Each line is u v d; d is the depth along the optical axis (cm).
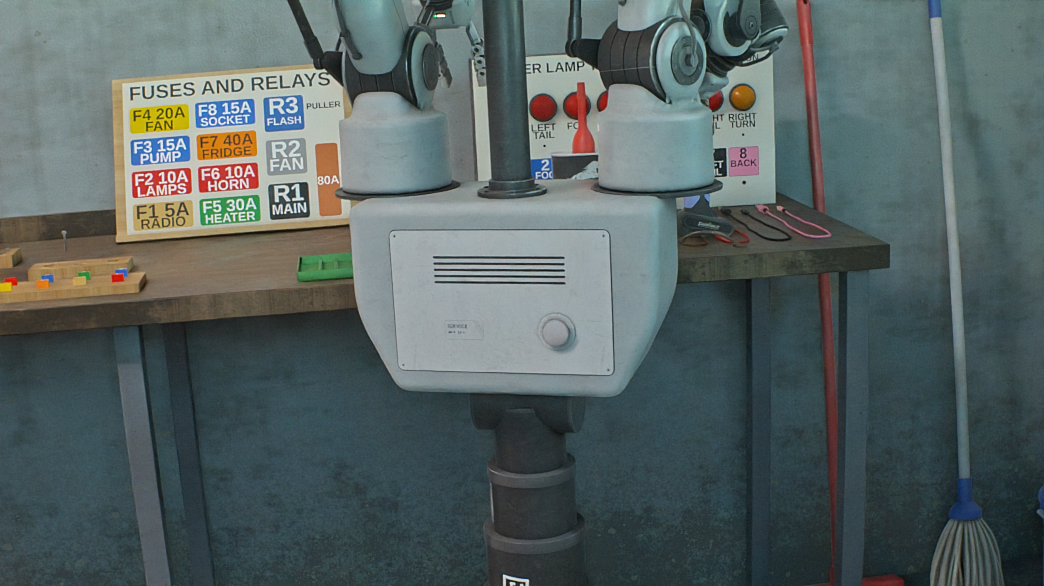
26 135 258.0
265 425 276.8
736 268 213.8
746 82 252.3
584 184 183.7
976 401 295.9
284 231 255.3
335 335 274.5
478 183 189.5
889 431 294.7
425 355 178.4
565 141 250.5
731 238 218.2
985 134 282.5
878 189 282.1
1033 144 284.4
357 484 282.0
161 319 204.2
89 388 270.5
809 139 271.4
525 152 175.9
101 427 272.6
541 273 171.7
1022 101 282.0
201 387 273.4
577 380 174.0
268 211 255.7
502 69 172.6
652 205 167.3
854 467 228.4
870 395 292.2
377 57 177.3
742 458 291.5
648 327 170.2
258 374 274.3
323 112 259.7
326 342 274.6
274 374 274.7
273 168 257.1
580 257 169.9
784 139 277.2
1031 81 281.2
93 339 268.5
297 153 258.0
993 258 288.9
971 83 279.6
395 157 180.8
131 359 209.0
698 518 293.3
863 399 225.8
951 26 276.4
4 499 273.3
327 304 206.9
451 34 264.3
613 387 173.0
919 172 282.5
